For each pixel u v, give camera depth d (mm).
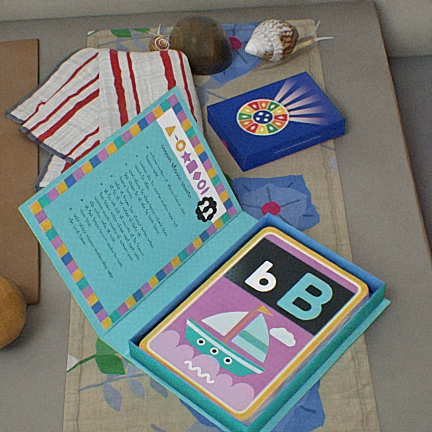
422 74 1087
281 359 758
